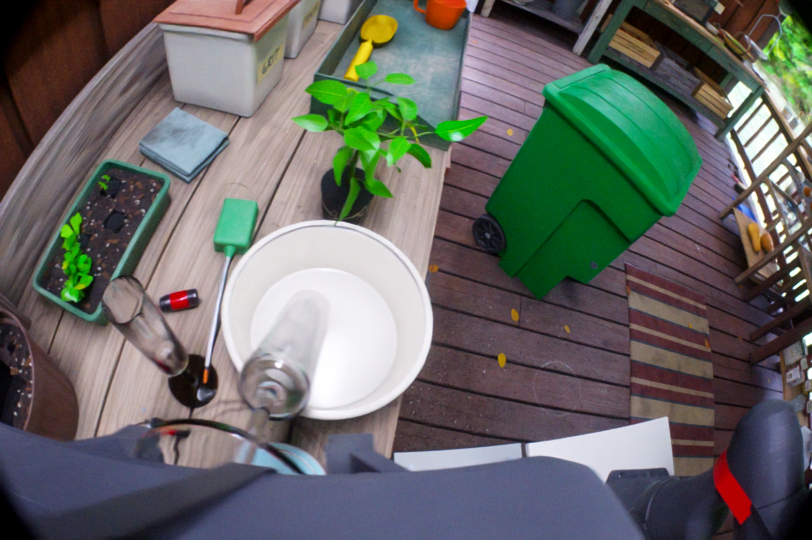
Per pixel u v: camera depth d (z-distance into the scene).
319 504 0.072
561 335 1.653
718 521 0.366
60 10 0.343
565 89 1.143
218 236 0.538
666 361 1.717
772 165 1.896
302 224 0.513
